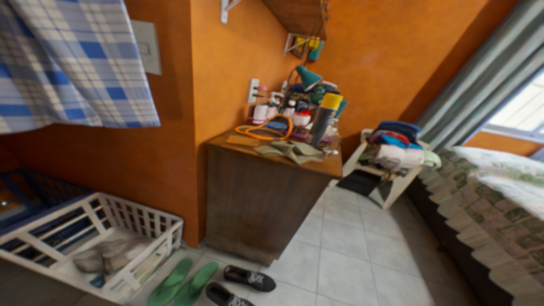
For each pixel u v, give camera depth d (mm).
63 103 350
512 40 1295
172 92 473
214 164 643
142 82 349
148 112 389
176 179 693
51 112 360
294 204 660
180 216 858
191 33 379
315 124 653
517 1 1224
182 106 491
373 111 1850
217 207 797
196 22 378
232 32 500
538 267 807
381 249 1271
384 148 1486
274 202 681
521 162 1324
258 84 828
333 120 1302
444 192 1422
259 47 685
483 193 1178
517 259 882
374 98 1779
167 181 716
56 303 729
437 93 1630
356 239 1315
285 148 583
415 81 1619
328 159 614
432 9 1342
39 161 892
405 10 1380
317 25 702
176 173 671
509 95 1472
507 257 916
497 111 1483
